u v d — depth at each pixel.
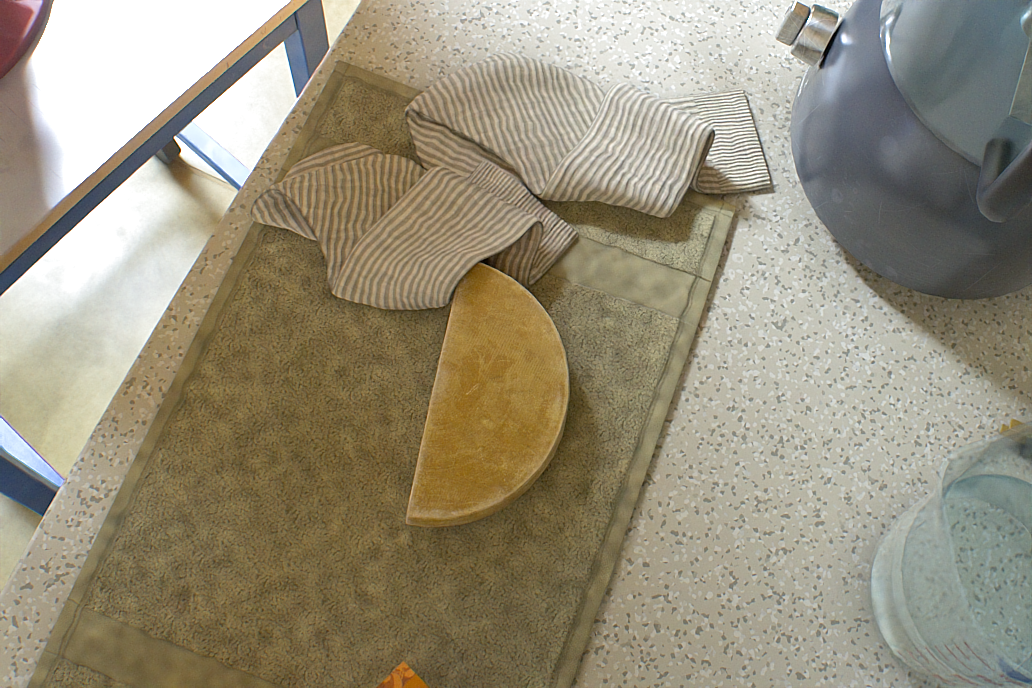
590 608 0.579
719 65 0.733
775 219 0.695
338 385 0.604
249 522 0.567
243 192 0.643
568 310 0.644
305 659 0.544
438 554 0.577
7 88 0.772
